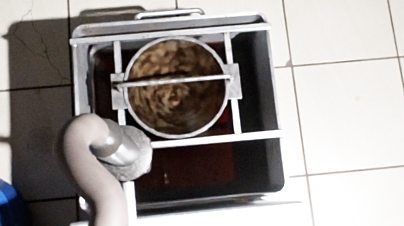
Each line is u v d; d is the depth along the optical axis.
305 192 1.213
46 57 1.263
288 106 1.255
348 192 1.216
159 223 0.742
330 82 1.271
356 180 1.223
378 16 1.311
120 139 0.366
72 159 0.250
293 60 1.281
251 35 1.053
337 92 1.267
